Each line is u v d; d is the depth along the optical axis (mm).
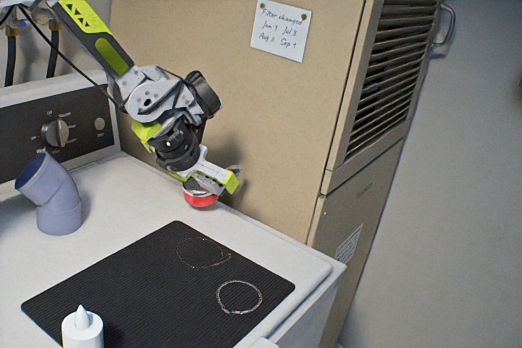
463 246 1349
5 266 643
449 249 1376
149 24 1016
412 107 1240
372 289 1564
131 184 903
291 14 827
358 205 1148
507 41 1126
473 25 1160
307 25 817
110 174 922
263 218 1002
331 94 836
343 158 912
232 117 968
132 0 1023
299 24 825
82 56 1078
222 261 742
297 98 875
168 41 1001
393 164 1303
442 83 1250
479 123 1226
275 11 842
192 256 740
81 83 959
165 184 925
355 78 808
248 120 949
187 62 990
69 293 620
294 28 832
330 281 789
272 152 941
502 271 1303
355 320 1639
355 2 762
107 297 628
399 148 1294
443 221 1362
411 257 1452
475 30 1161
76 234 740
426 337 1503
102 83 1004
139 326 594
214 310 644
